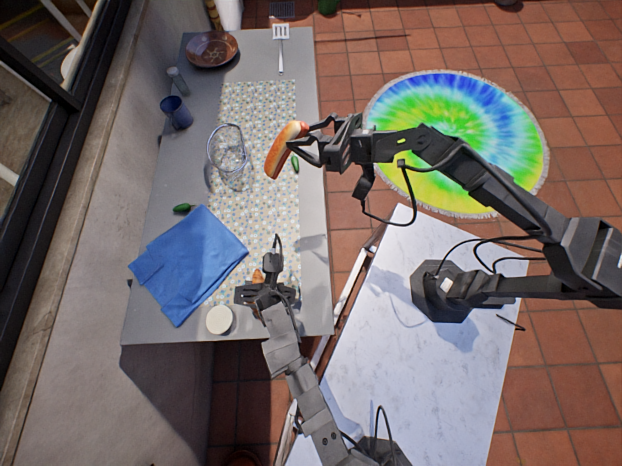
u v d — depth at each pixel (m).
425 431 0.591
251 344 1.288
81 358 0.552
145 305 0.635
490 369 0.633
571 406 1.172
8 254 0.475
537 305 1.332
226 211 0.723
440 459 0.572
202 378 1.126
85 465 0.550
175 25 1.037
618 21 2.122
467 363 0.639
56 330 0.502
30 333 0.467
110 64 0.715
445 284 0.629
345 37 2.106
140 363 0.736
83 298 0.564
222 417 1.179
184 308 0.627
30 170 0.520
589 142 1.693
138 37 0.798
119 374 0.656
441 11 2.207
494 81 1.903
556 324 1.298
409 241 0.755
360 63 1.995
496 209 0.308
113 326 0.644
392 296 0.700
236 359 1.264
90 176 0.589
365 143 0.335
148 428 0.757
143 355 0.750
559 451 1.114
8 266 0.474
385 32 2.121
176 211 0.710
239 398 1.205
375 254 0.748
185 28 1.125
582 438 1.129
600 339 1.270
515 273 0.717
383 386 0.624
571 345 1.262
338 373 0.636
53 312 0.490
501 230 1.483
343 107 1.837
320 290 0.641
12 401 0.429
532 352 1.254
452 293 0.598
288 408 1.109
